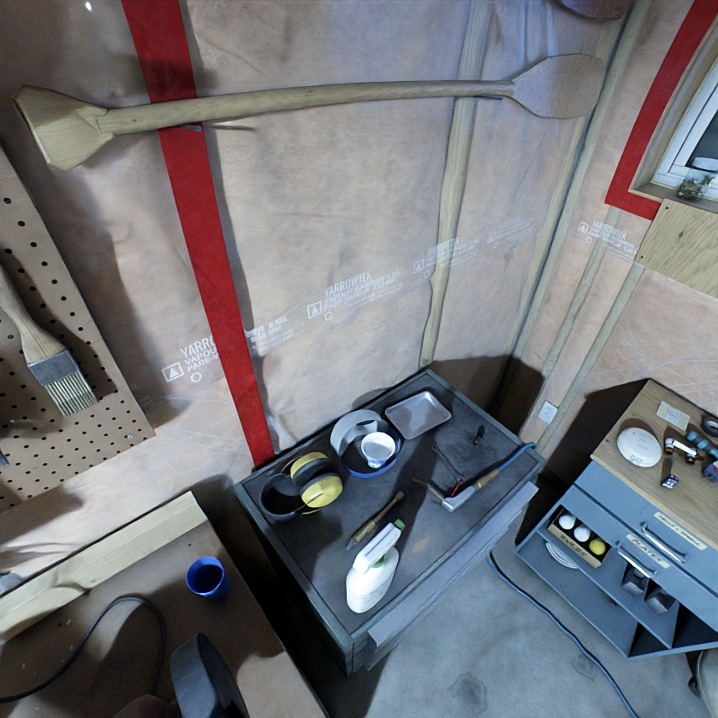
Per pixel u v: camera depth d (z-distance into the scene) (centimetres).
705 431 111.0
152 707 48.5
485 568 162.1
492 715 122.5
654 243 110.7
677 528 92.4
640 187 112.2
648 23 91.9
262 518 85.7
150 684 62.9
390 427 101.0
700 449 106.4
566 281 143.6
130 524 76.6
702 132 103.4
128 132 40.7
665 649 115.0
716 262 99.7
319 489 84.0
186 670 48.0
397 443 102.7
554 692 127.2
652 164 109.6
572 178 134.4
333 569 78.0
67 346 48.0
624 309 132.5
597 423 159.2
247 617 72.1
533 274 148.1
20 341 43.6
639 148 103.8
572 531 142.0
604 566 131.8
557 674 131.2
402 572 77.8
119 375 55.6
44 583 66.7
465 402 113.5
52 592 67.4
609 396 147.9
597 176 116.6
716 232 96.9
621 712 123.8
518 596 152.5
